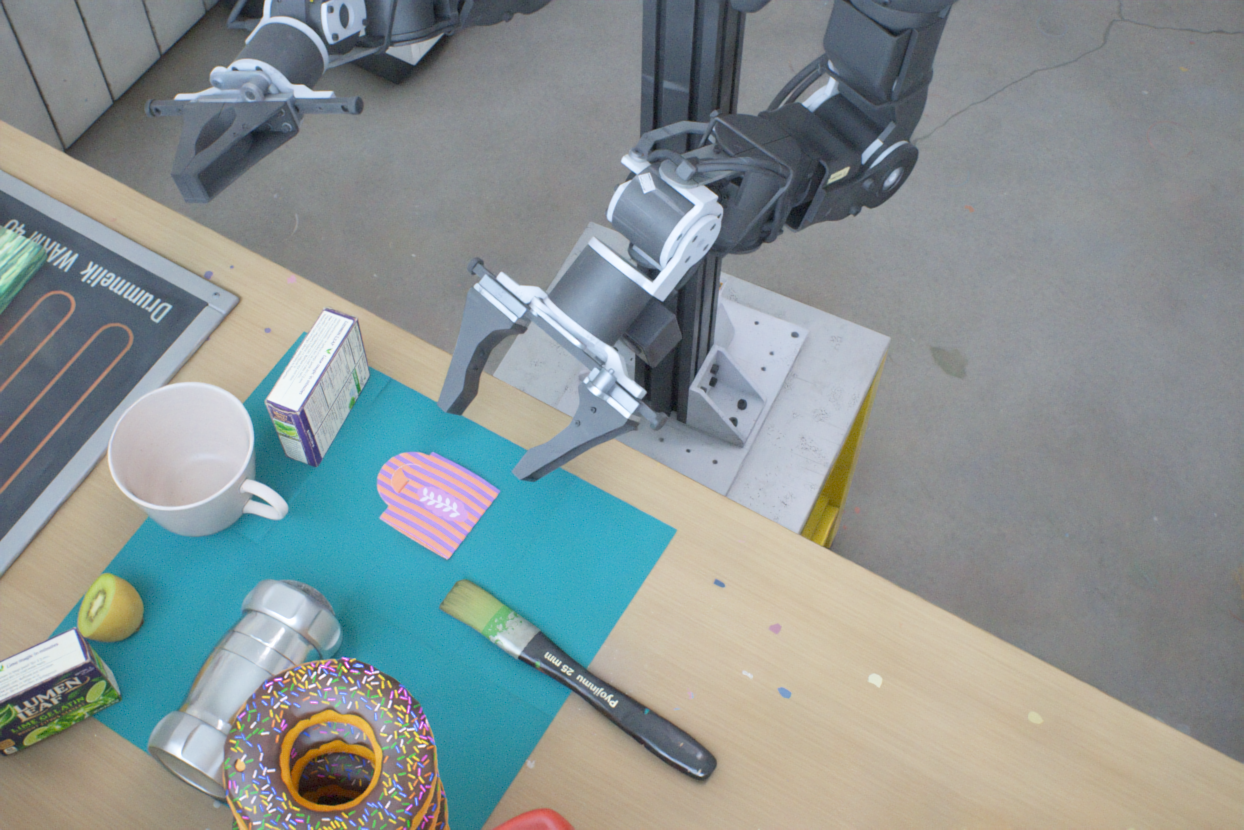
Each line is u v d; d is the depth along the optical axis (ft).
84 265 3.784
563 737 3.169
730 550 3.392
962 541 6.694
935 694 3.213
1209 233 7.585
